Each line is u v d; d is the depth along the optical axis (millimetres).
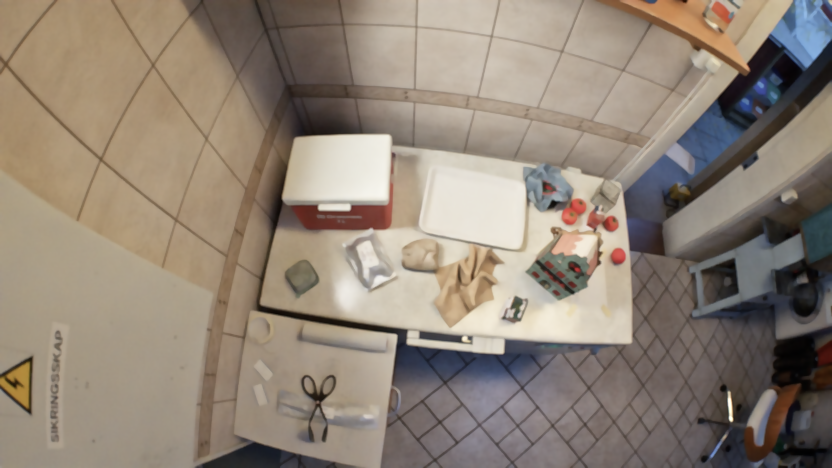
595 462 1593
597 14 644
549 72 883
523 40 794
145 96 455
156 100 489
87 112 327
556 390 1753
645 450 1589
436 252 1030
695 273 1969
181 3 457
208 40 591
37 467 144
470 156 1213
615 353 1810
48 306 218
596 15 648
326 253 1095
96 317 301
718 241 1637
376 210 972
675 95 796
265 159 1034
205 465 1564
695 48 441
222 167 789
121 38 345
